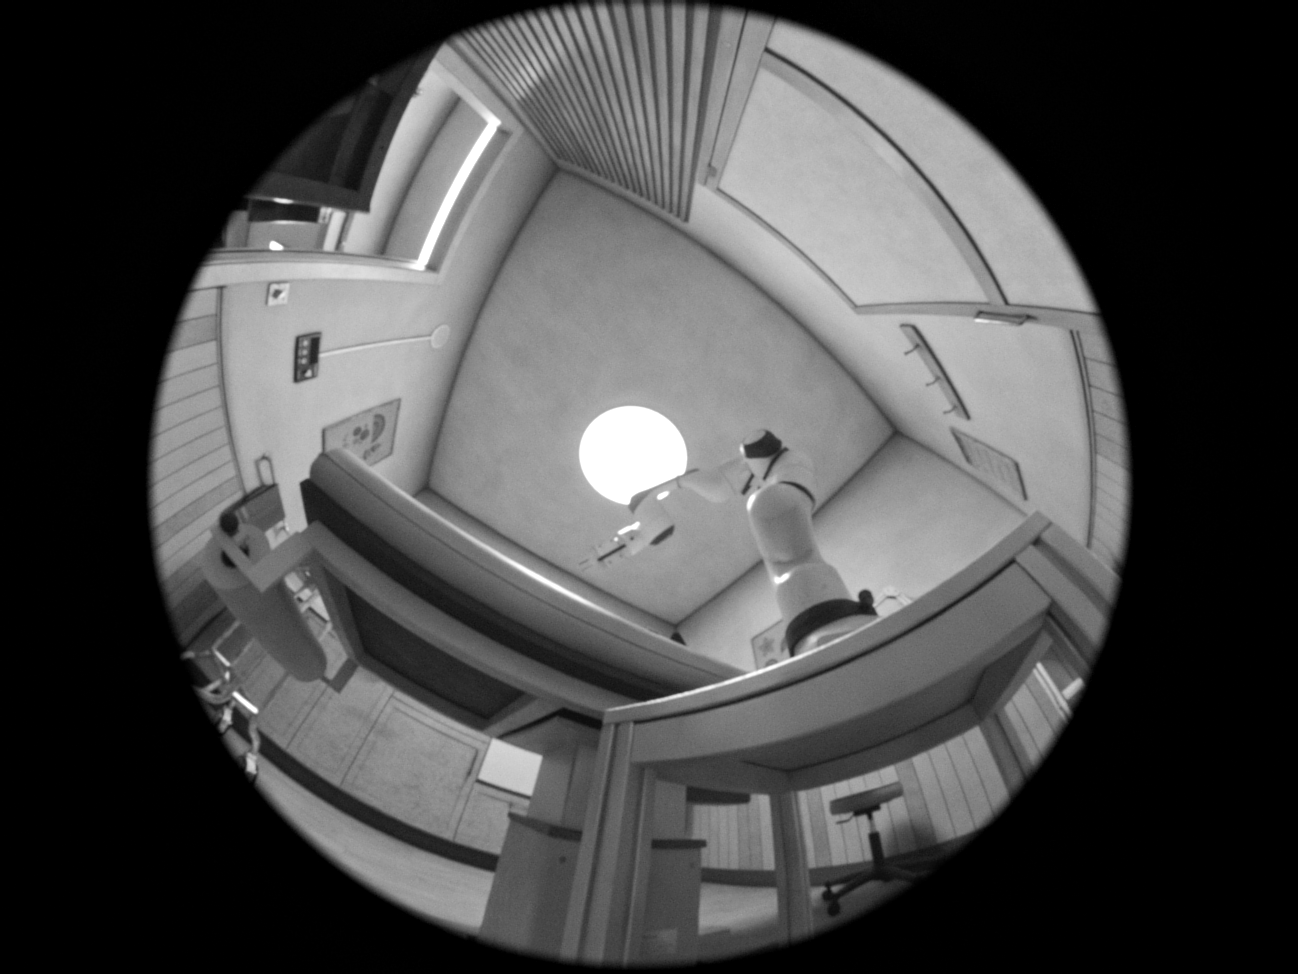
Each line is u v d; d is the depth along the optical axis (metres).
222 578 0.163
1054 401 0.375
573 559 3.135
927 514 1.513
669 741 0.181
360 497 0.306
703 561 2.967
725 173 0.702
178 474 0.357
